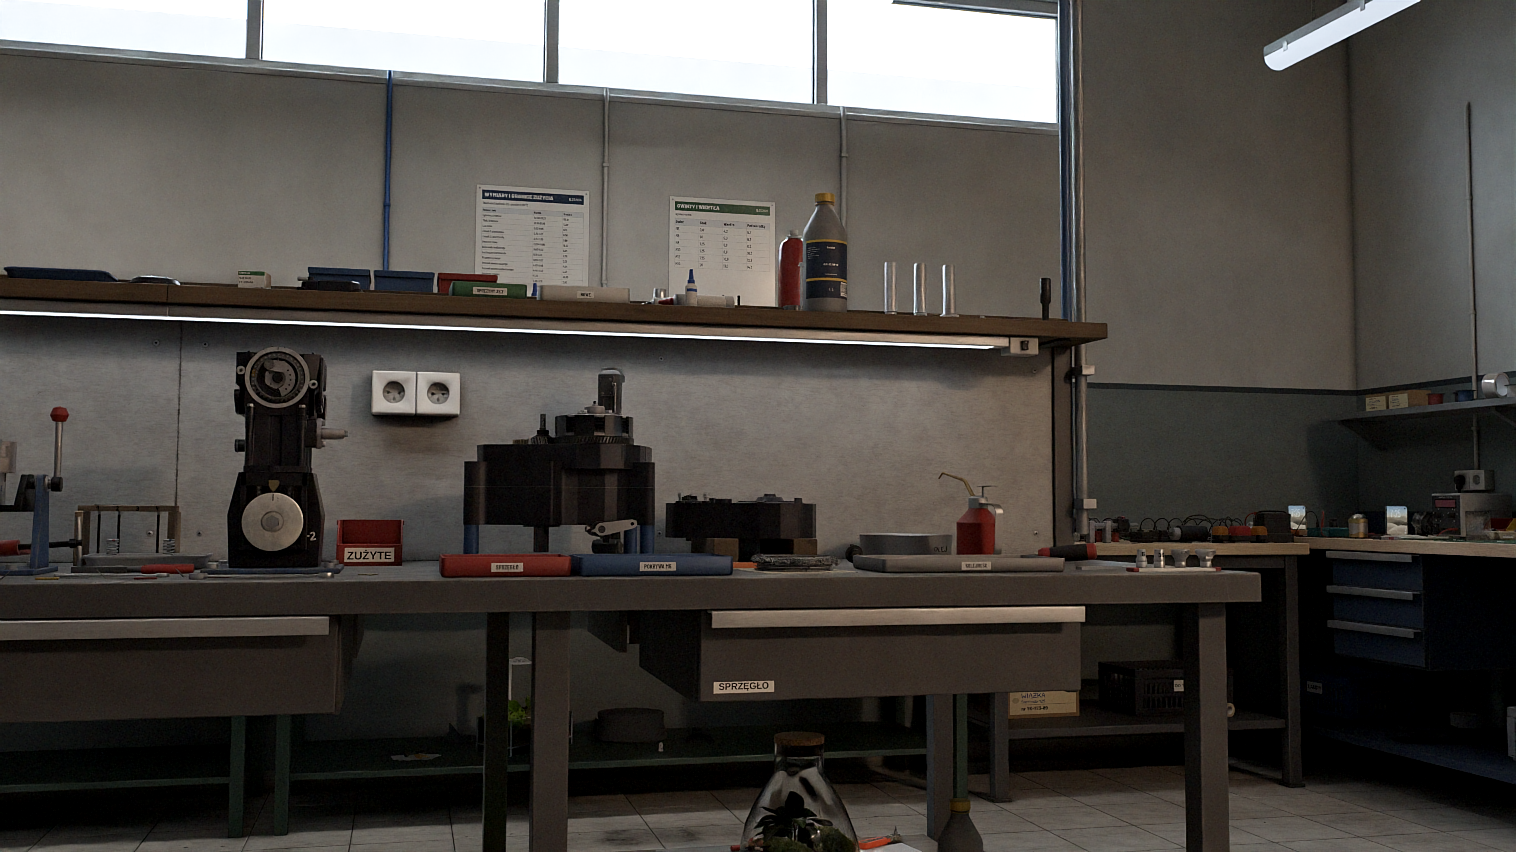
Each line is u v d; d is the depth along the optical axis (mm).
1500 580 4665
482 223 5146
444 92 5145
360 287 2523
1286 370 5957
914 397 2746
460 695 5022
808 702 5341
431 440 2511
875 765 5388
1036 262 5698
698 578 1967
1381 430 5810
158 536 2286
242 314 2310
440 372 2477
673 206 5330
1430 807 4677
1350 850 4079
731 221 5383
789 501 2464
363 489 2476
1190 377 5840
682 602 1958
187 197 4899
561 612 1967
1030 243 5696
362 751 4634
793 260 2777
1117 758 5574
